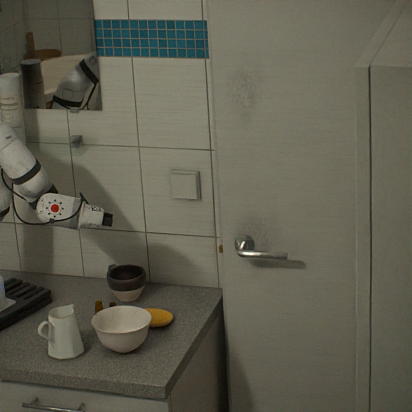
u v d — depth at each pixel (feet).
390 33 4.888
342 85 9.219
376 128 4.543
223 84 9.479
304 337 10.165
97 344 9.862
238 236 9.961
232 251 10.030
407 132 4.511
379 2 8.885
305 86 9.303
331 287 9.915
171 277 10.851
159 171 10.474
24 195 9.637
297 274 9.952
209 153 10.264
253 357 10.376
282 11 9.118
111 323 9.868
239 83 9.440
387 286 4.784
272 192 9.726
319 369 10.248
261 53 9.295
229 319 10.291
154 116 10.285
